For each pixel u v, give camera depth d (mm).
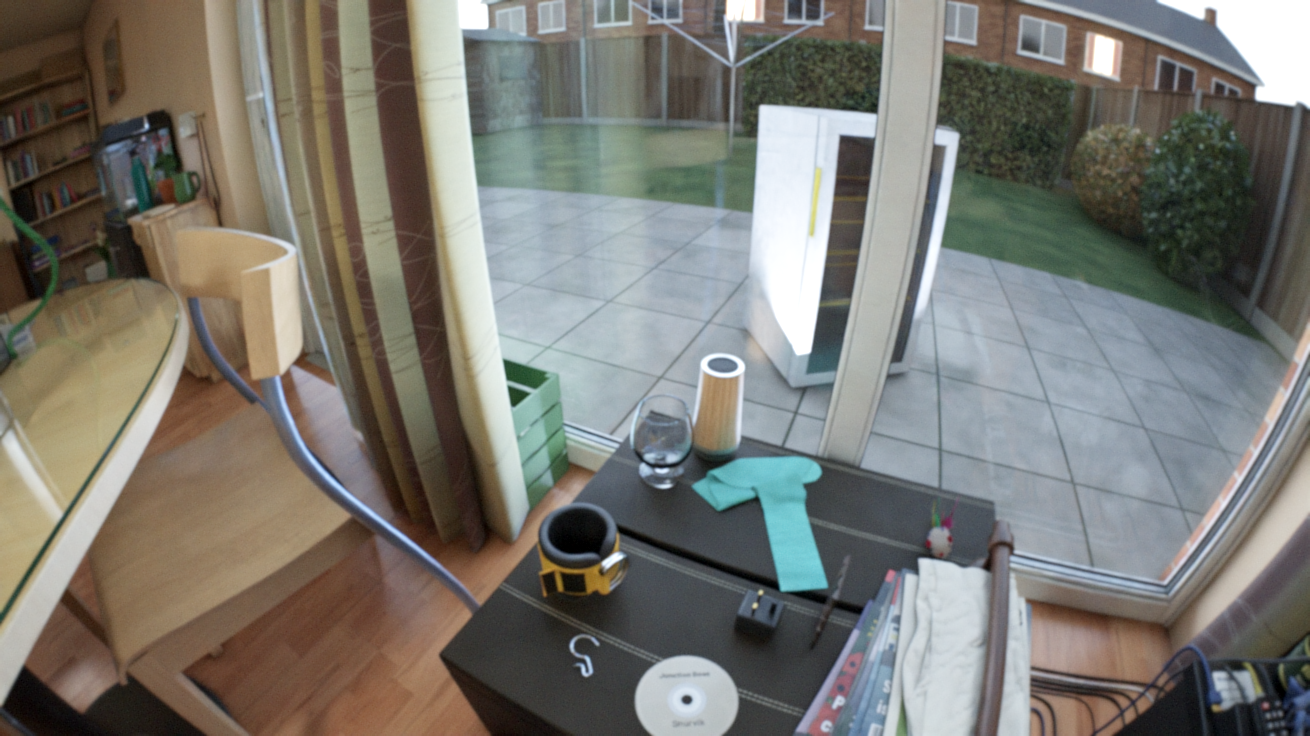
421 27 595
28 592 136
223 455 681
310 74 666
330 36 624
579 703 516
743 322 2069
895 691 468
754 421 1503
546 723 496
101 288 574
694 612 628
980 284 2490
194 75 1289
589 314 2146
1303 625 295
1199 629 573
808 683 525
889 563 674
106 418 280
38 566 152
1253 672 231
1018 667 448
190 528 529
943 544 657
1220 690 252
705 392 835
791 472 823
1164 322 2123
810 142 1315
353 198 758
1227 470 1054
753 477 850
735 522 767
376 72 613
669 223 3337
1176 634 646
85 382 325
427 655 852
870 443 1393
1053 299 2344
